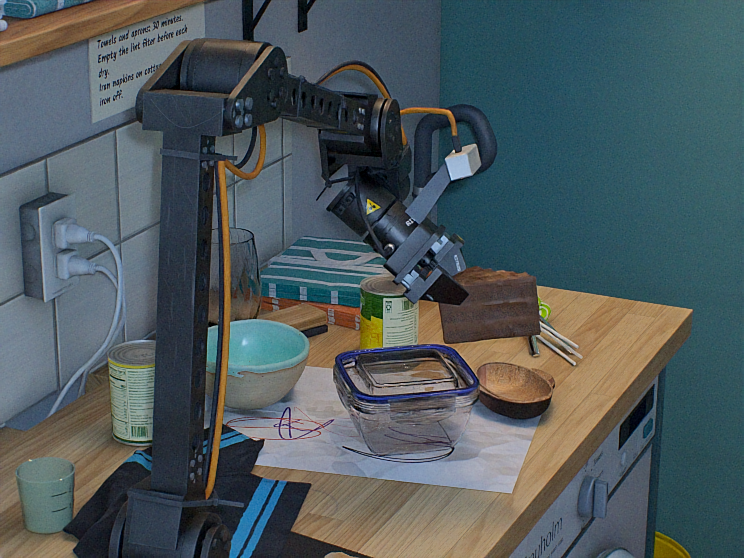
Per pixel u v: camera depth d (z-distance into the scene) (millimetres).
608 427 2158
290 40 2639
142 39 2256
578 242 3181
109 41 2187
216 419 1486
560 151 3142
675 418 3204
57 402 2126
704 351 3141
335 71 1778
